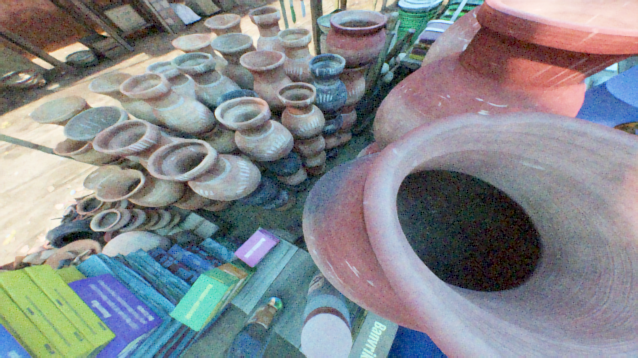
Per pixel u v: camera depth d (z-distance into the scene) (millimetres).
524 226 182
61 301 269
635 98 356
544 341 65
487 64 200
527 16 148
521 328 69
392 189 92
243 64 503
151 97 443
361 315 300
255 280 392
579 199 106
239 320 804
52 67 2086
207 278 293
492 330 62
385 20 487
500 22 164
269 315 304
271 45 659
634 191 90
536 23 145
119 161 699
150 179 589
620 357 61
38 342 216
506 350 54
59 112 500
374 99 1014
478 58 205
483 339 53
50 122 444
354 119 949
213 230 879
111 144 365
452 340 52
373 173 86
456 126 98
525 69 181
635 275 83
